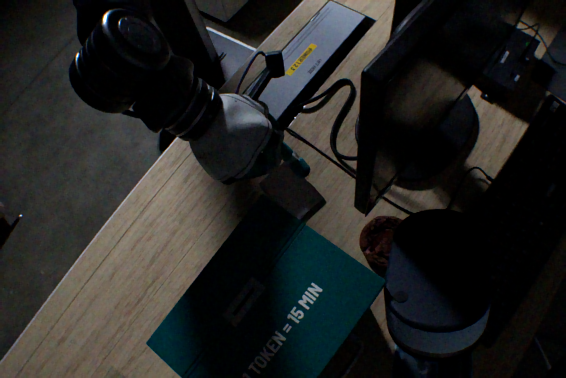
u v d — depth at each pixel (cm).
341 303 34.4
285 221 37.7
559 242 56.5
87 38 29.5
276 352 33.6
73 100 199.7
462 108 65.3
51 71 210.7
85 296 63.3
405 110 33.1
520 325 53.3
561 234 55.8
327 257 36.0
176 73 32.7
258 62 75.4
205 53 153.0
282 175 65.9
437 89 38.3
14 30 231.2
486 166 62.5
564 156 59.4
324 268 35.7
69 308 62.9
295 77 73.1
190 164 69.4
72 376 58.7
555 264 55.5
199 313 35.6
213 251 63.4
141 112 33.6
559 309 134.6
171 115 33.2
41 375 59.3
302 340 33.7
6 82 214.2
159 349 34.8
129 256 64.9
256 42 195.8
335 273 35.4
